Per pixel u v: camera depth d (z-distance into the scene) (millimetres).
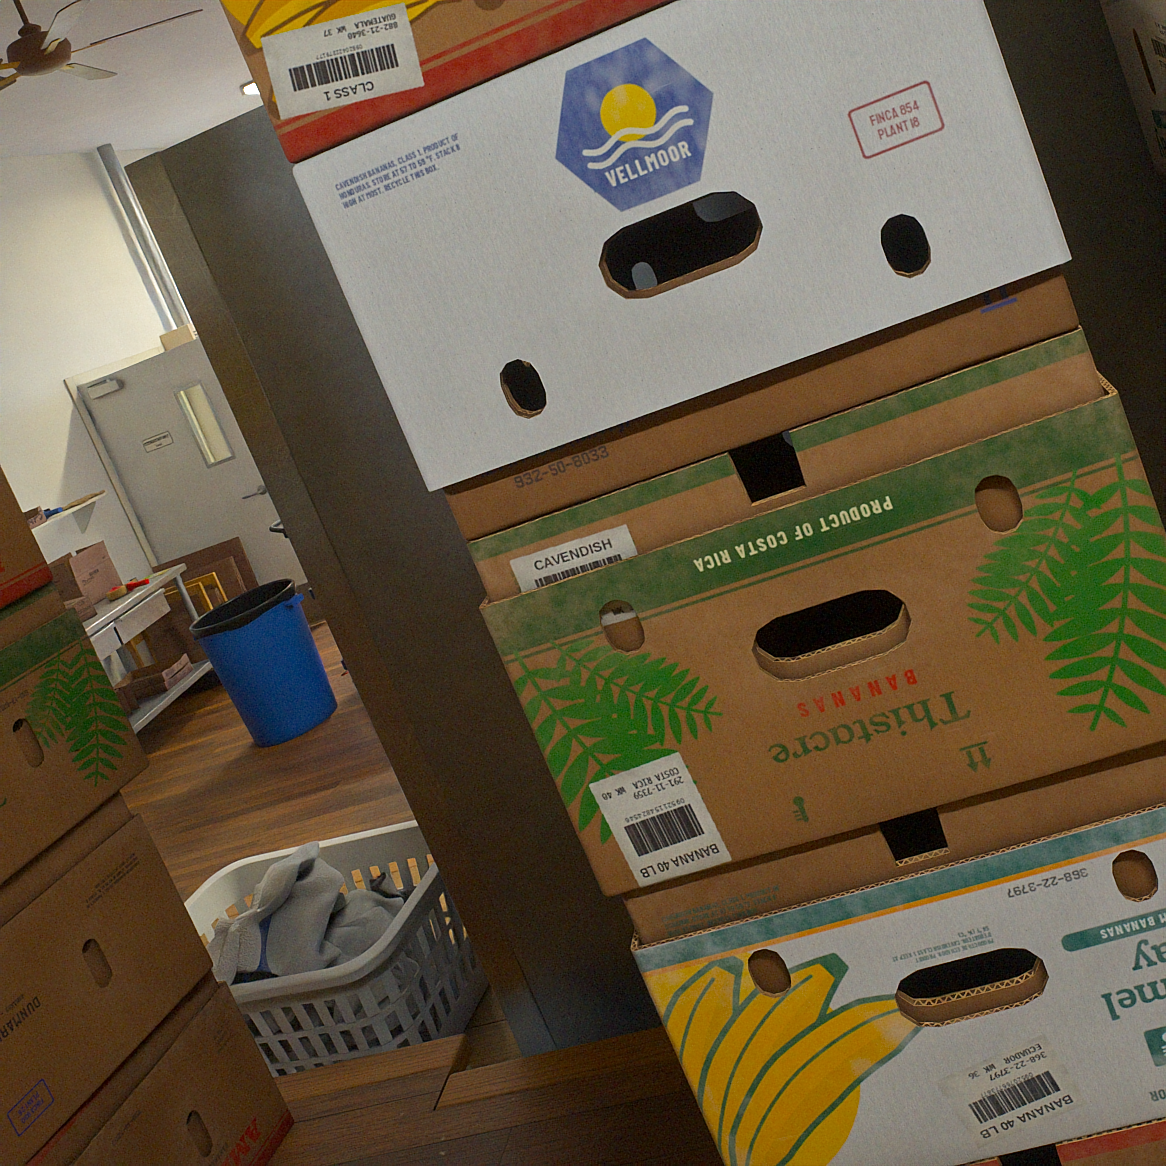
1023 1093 756
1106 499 675
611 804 753
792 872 754
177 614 7715
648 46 662
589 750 748
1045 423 671
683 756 740
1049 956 735
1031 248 655
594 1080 1356
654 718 737
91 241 8809
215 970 1834
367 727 5831
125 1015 1303
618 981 1497
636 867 759
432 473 727
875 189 660
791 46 652
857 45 647
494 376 709
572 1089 1356
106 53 6766
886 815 730
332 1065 1572
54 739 1312
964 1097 761
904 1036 758
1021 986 749
